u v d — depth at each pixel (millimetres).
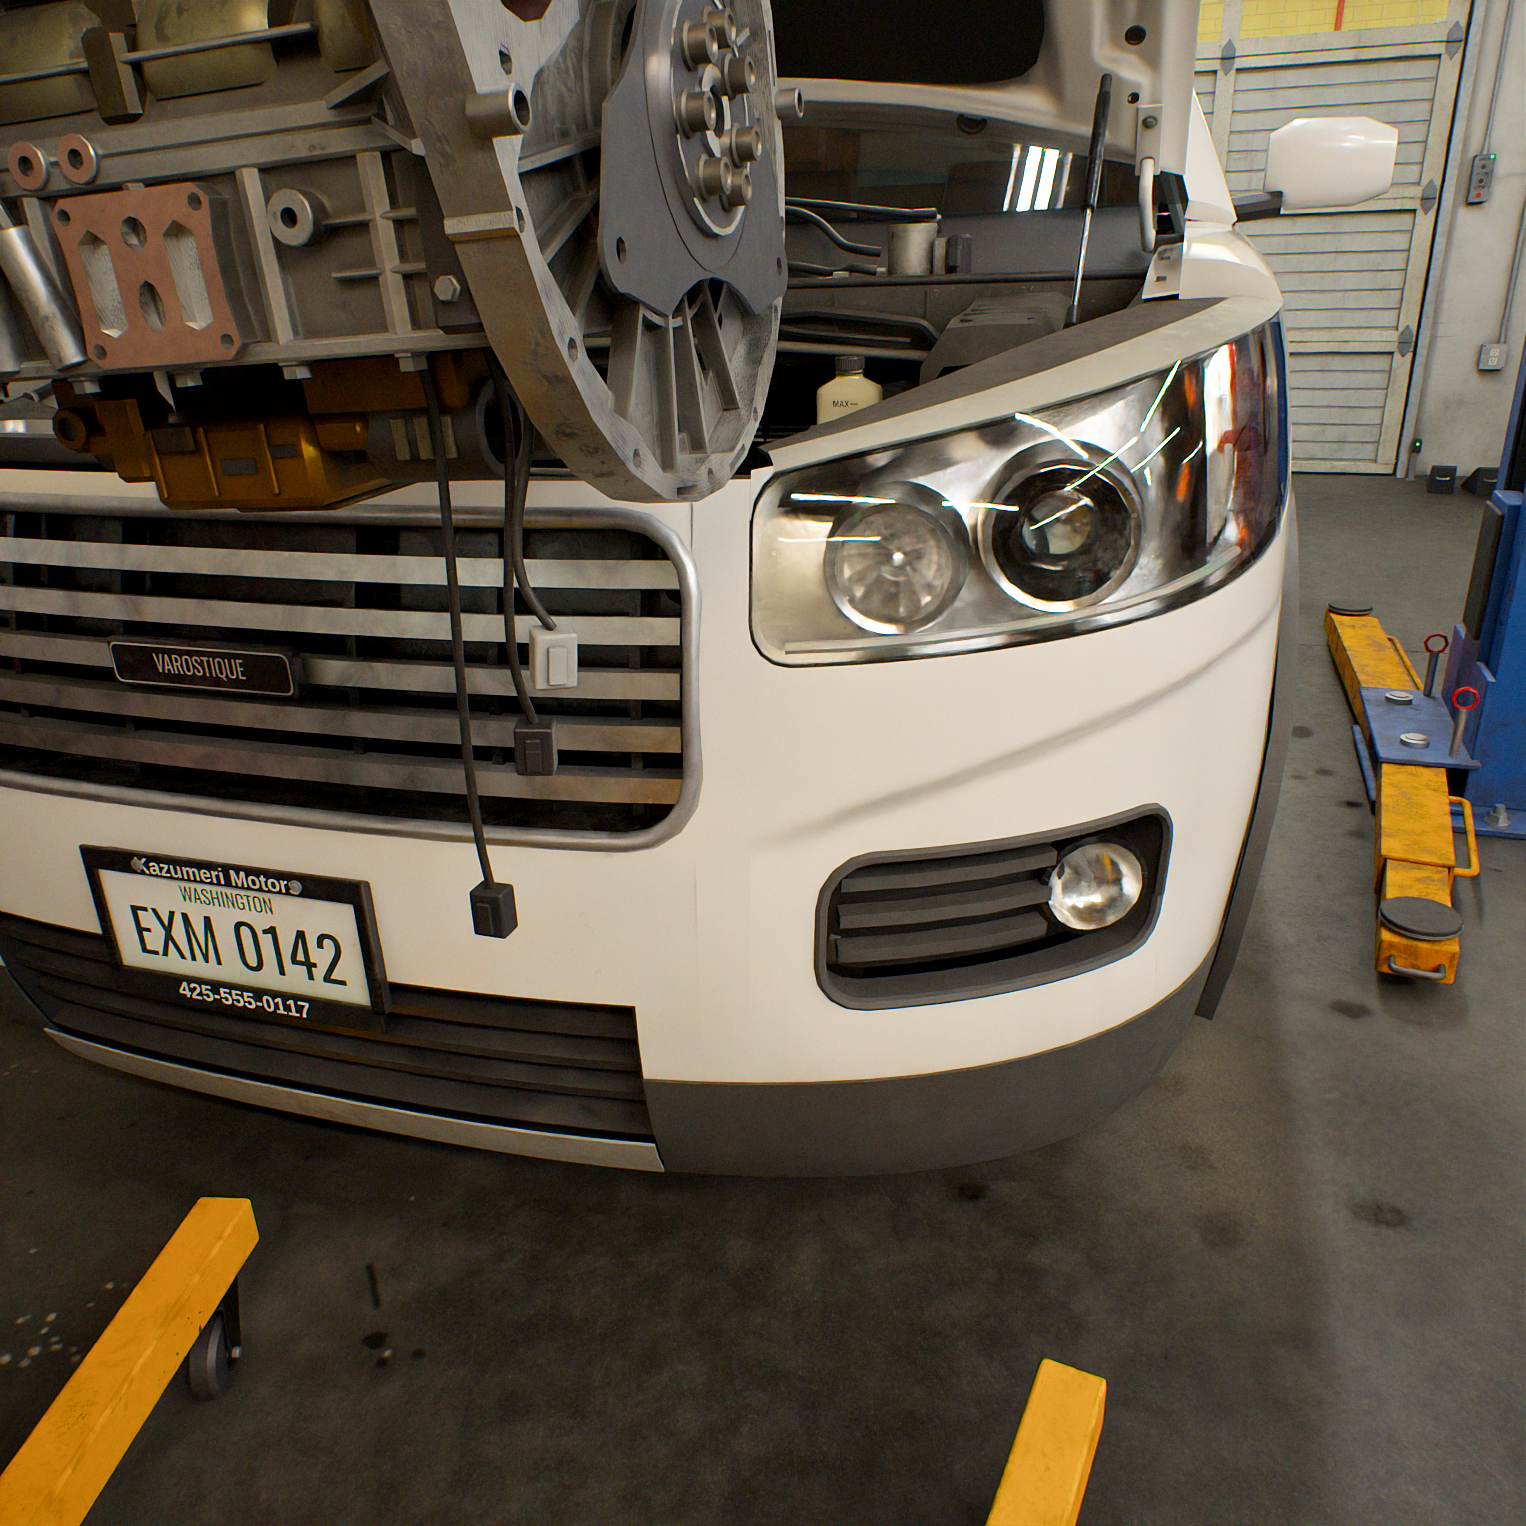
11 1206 1619
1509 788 2513
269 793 1184
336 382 649
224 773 1222
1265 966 2050
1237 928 1385
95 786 1183
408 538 1111
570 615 1083
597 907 1076
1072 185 3416
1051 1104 1240
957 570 1002
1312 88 5529
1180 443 1187
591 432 553
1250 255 1256
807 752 1013
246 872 1130
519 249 482
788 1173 1278
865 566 1061
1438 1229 1503
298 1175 1656
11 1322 1440
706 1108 1177
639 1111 1245
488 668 1048
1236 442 1239
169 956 1214
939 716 1011
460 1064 1247
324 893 1111
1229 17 5501
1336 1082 1766
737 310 769
